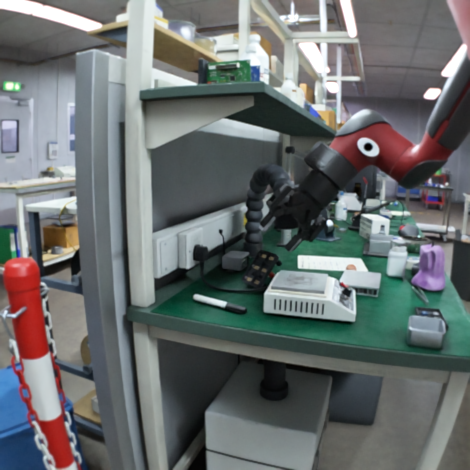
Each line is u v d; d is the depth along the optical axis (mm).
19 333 603
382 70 7378
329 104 11361
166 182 1009
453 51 5221
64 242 3687
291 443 909
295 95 1047
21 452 989
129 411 917
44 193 3023
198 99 724
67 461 683
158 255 855
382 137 729
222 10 4533
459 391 645
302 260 1248
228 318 798
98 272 778
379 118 740
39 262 1268
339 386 1517
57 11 3953
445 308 840
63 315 2581
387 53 6048
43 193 3012
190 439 1298
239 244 1466
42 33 4824
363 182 3249
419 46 5342
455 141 637
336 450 1379
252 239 1264
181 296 916
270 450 935
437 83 7863
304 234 831
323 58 3720
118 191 818
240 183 1560
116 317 850
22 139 5834
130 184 794
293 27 5150
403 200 10600
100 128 735
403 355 652
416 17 4112
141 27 714
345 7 1351
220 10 4533
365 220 1605
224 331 765
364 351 676
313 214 807
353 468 1271
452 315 798
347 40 1931
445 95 616
